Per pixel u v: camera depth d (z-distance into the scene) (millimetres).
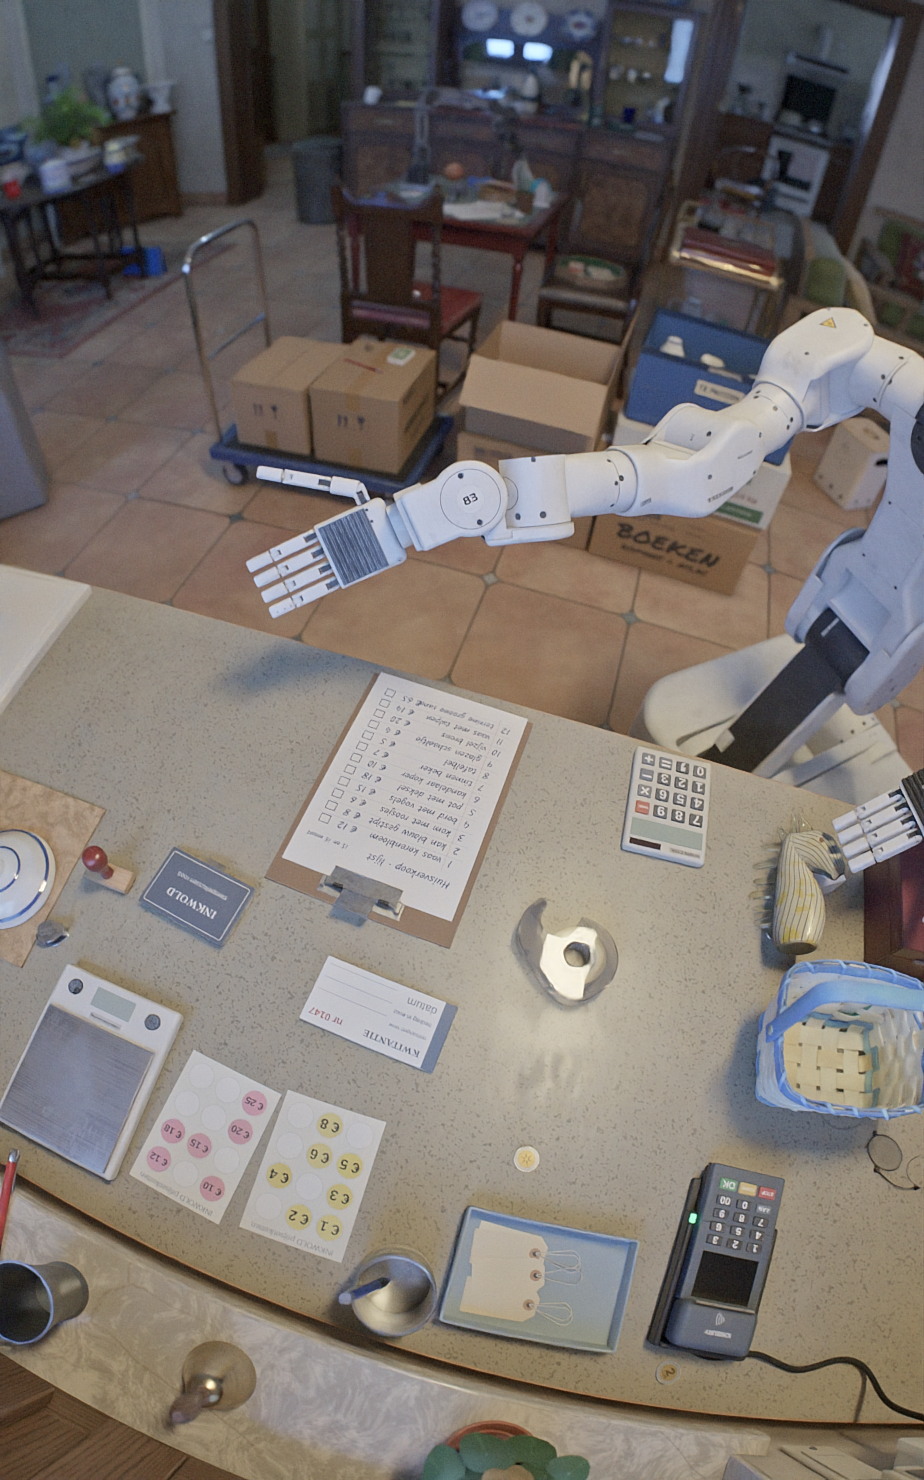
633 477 793
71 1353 426
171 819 818
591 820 856
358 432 2081
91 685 924
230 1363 428
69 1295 428
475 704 940
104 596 1022
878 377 800
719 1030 713
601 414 1874
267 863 796
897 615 953
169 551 2165
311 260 3763
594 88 3316
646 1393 495
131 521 2246
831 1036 704
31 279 3124
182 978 711
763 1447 408
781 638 1582
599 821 856
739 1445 411
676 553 2145
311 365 2119
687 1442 416
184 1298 472
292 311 3280
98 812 810
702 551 2104
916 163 3014
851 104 5054
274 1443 406
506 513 780
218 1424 410
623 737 930
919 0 2227
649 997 733
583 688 1939
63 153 2798
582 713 1890
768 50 4920
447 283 3593
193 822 818
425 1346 520
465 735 911
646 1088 676
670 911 793
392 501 2235
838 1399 476
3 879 717
